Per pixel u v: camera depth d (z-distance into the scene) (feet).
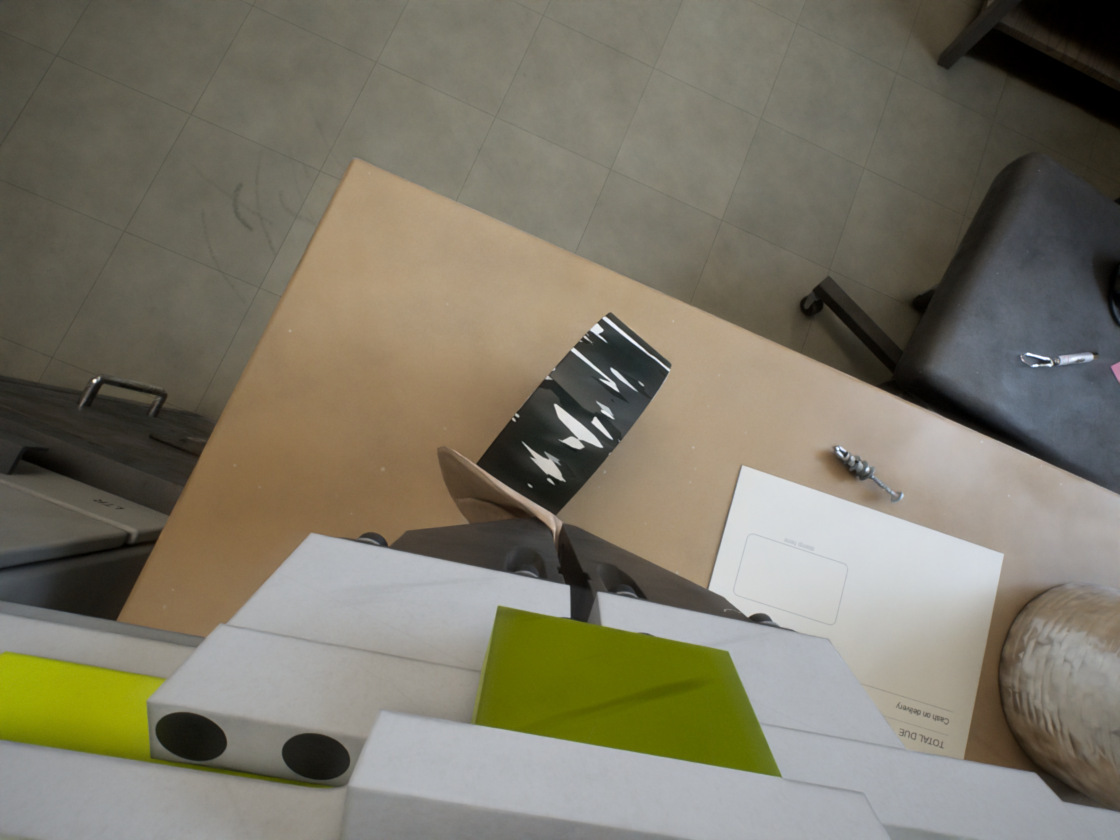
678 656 0.171
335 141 3.520
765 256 3.819
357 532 0.994
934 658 1.103
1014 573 1.151
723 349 1.123
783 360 1.137
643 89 3.840
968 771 0.198
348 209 1.056
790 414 1.126
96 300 3.233
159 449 1.857
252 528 0.972
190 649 0.199
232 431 0.985
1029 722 1.054
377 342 1.035
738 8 4.010
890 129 4.063
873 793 0.177
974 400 2.203
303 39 3.567
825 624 1.082
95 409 2.105
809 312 3.735
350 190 1.061
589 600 0.267
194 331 3.284
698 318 1.123
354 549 0.235
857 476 1.108
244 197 3.408
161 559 0.948
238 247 3.370
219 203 3.385
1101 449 2.238
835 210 3.929
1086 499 1.192
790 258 3.842
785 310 3.793
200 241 3.345
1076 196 2.359
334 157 3.508
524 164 3.667
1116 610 1.005
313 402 1.009
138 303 3.261
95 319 3.221
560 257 1.100
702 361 1.114
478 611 0.217
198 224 3.355
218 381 3.270
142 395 3.208
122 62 3.403
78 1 3.410
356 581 0.215
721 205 3.819
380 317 1.041
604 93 3.798
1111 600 1.038
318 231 1.045
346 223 1.053
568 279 1.097
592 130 3.756
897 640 1.098
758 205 3.855
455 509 1.020
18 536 0.998
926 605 1.114
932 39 4.199
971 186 4.098
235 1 3.537
